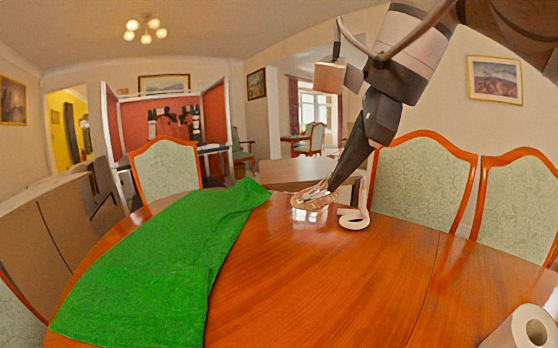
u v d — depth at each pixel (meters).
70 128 2.137
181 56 2.618
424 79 0.109
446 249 0.339
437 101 1.246
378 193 0.684
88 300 0.198
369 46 1.591
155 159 0.901
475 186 1.095
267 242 0.476
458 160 0.447
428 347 0.141
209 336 0.211
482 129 0.962
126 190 2.519
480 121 0.961
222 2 1.361
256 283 0.337
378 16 1.371
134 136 2.082
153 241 0.450
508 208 0.289
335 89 0.132
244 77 3.559
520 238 0.236
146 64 2.302
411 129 1.526
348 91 6.567
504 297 0.136
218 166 3.208
